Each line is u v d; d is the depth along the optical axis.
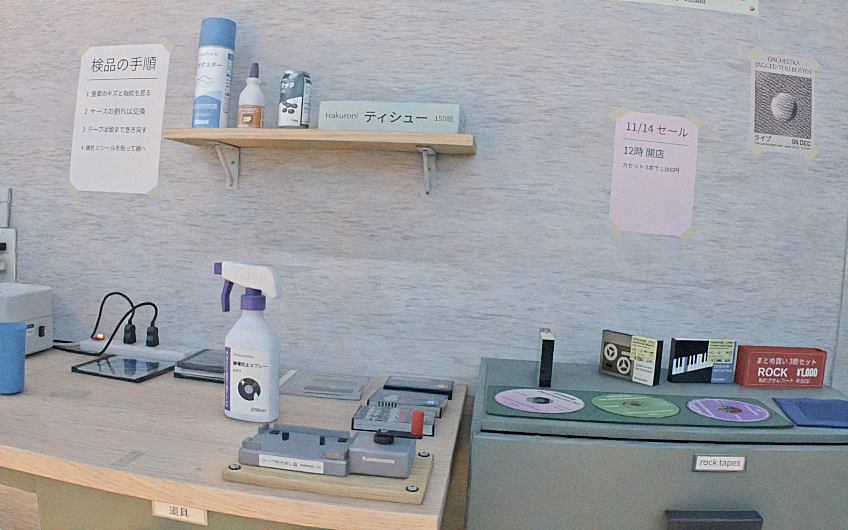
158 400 0.919
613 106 1.107
